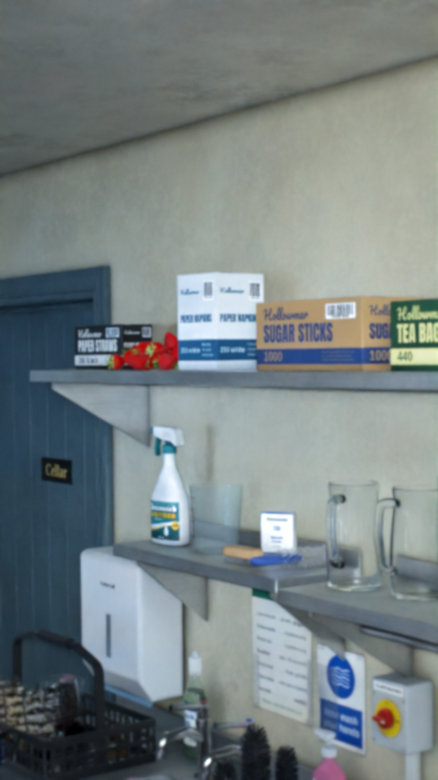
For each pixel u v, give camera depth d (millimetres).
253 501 2926
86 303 3779
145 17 2114
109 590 3208
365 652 2626
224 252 2994
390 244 2535
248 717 2963
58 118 3003
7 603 4340
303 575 2543
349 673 2666
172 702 3225
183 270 3136
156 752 3062
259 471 2905
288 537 2691
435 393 2444
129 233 3337
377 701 2495
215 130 3011
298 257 2771
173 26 2174
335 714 2706
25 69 2487
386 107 2535
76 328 3146
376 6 2064
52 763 2830
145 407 3275
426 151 2448
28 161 3659
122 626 3160
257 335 2484
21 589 4251
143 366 2789
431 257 2444
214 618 3065
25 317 4178
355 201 2617
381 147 2550
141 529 3326
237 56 2399
